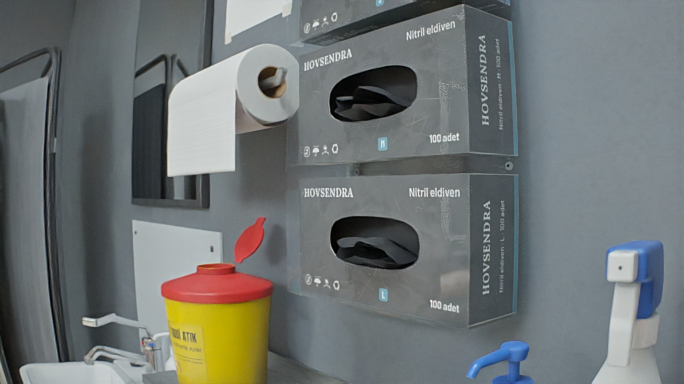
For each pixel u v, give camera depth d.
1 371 1.923
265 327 0.711
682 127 0.356
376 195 0.512
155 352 1.087
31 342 1.399
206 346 0.659
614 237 0.407
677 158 0.361
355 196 0.536
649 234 0.382
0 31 2.014
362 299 0.530
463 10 0.427
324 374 0.699
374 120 0.513
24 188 1.373
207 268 0.699
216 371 0.663
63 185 2.263
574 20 0.427
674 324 0.359
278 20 0.787
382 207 0.506
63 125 2.291
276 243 0.794
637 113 0.388
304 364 0.746
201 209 0.998
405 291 0.484
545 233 0.459
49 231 1.332
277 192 0.790
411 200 0.478
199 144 0.706
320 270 0.582
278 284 0.793
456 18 0.433
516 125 0.470
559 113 0.446
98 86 1.693
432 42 0.455
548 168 0.456
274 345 0.807
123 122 1.419
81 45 2.022
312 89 0.589
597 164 0.419
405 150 0.482
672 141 0.364
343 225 0.614
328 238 0.570
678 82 0.355
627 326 0.261
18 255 1.398
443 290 0.450
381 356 0.623
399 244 0.547
